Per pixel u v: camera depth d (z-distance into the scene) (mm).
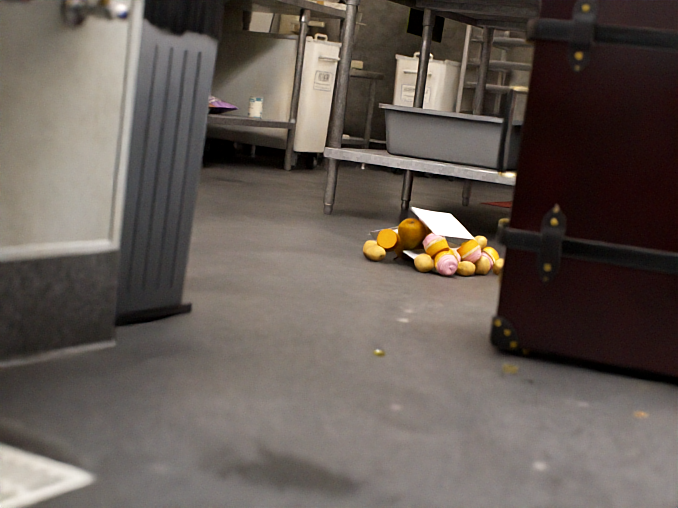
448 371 1922
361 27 8079
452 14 5051
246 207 4119
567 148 2033
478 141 4076
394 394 1726
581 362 2129
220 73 6531
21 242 1621
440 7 4630
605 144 2012
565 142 2033
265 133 6422
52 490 1169
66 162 1674
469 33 6946
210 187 4723
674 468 1519
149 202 1948
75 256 1716
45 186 1644
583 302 2048
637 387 1977
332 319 2247
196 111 2014
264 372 1762
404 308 2467
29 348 1661
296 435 1459
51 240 1674
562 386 1915
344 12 6444
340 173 6584
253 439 1421
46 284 1669
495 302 2695
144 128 1898
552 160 2043
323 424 1523
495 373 1944
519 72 7557
